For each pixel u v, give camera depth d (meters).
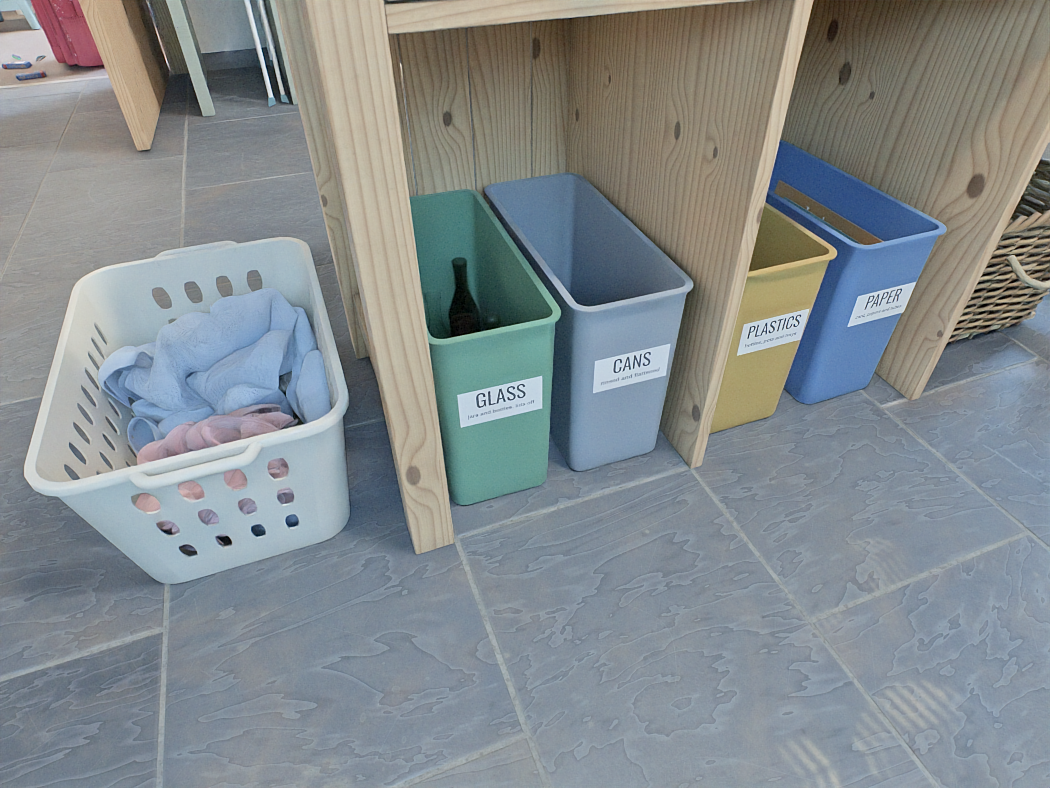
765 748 0.761
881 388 1.247
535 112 1.191
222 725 0.785
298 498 0.894
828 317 1.087
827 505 1.033
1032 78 0.895
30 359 1.335
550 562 0.956
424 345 0.740
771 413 1.179
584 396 0.973
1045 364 1.298
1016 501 1.036
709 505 1.035
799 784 0.733
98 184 1.995
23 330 1.413
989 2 0.923
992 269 1.187
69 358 0.930
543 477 1.057
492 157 1.214
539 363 0.892
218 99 2.618
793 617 0.887
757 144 0.751
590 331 0.894
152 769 0.749
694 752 0.759
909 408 1.203
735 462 1.104
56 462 0.803
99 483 0.738
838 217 1.220
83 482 0.734
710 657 0.845
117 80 2.042
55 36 2.879
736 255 0.837
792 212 1.101
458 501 1.028
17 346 1.369
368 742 0.770
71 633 0.877
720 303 0.896
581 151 1.193
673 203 0.946
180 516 0.836
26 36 3.451
